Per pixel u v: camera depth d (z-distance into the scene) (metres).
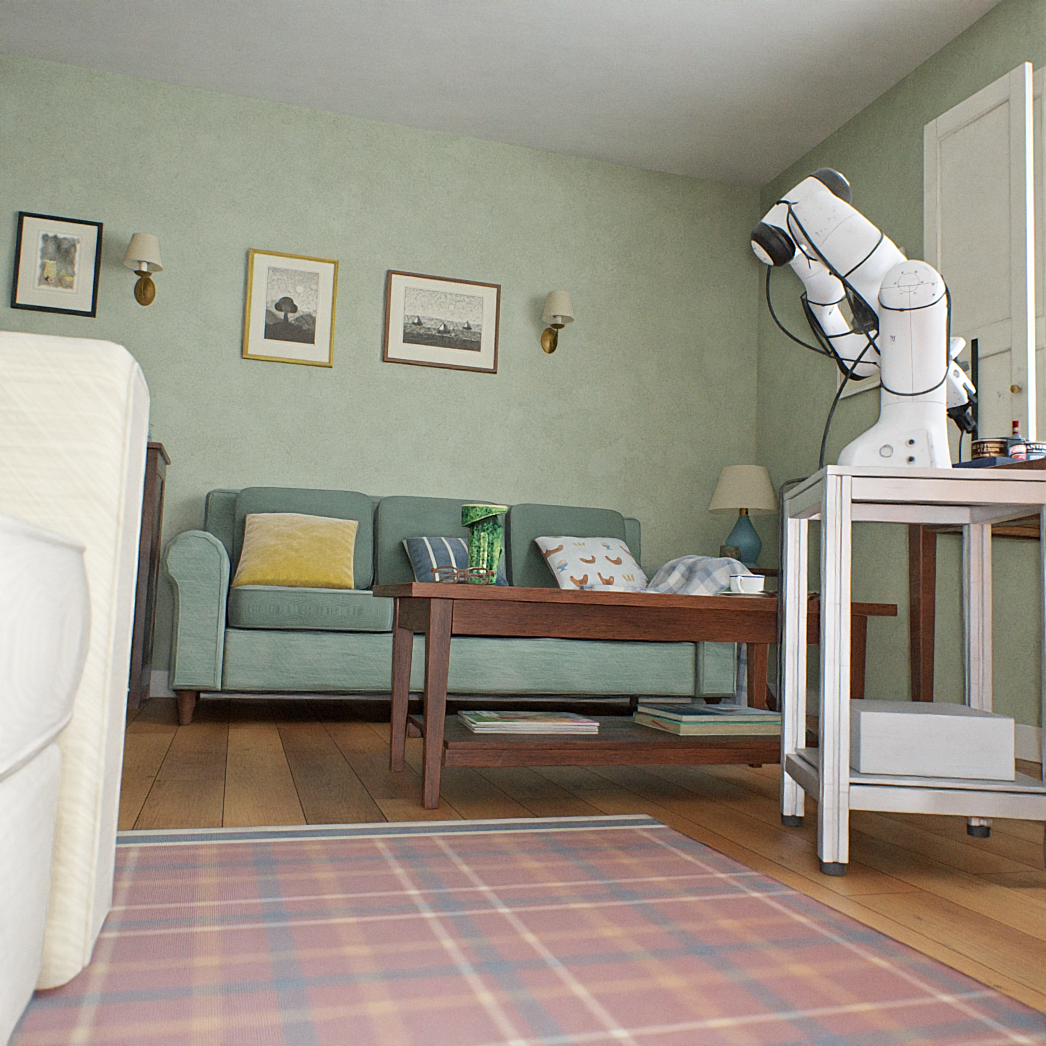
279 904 1.248
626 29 3.467
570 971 1.055
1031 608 2.945
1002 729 1.571
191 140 3.957
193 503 3.850
